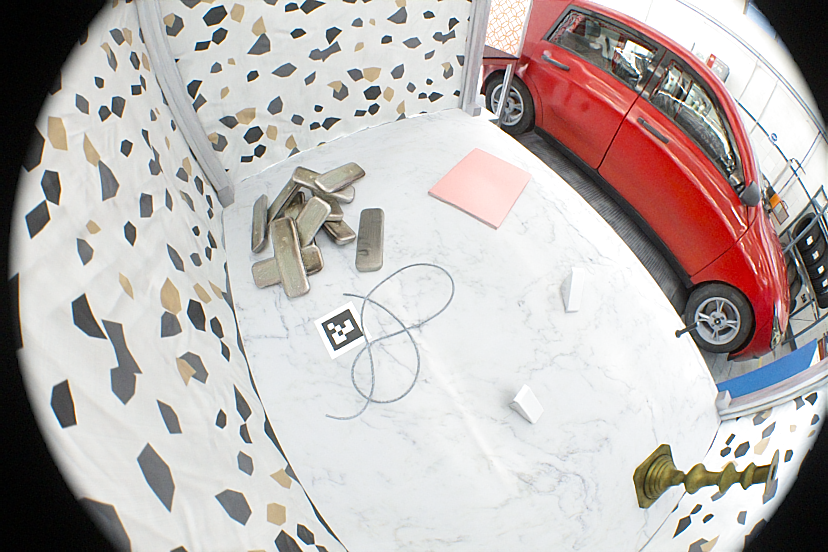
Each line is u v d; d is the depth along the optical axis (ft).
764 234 1.888
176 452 0.384
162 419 0.411
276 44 1.168
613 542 0.673
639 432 1.055
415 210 1.767
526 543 0.772
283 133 1.833
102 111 0.271
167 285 0.743
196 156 1.328
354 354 1.276
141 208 0.641
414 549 0.769
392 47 1.673
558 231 1.760
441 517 0.877
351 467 0.987
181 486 0.303
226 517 0.364
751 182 1.795
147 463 0.244
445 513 0.890
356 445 1.047
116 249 0.446
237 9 0.747
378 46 1.616
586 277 1.581
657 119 3.087
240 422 0.835
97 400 0.187
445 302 1.449
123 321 0.410
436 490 0.955
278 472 0.820
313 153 2.076
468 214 1.770
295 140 1.962
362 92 1.944
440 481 0.980
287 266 1.366
